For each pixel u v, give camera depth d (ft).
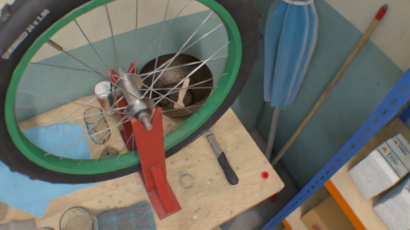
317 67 4.269
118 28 2.804
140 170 2.591
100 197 2.604
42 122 3.005
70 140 2.911
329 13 3.657
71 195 2.580
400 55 2.931
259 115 6.328
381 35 3.067
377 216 2.469
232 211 2.648
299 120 5.156
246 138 3.125
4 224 2.315
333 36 3.755
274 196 5.575
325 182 2.742
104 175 2.360
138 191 2.679
